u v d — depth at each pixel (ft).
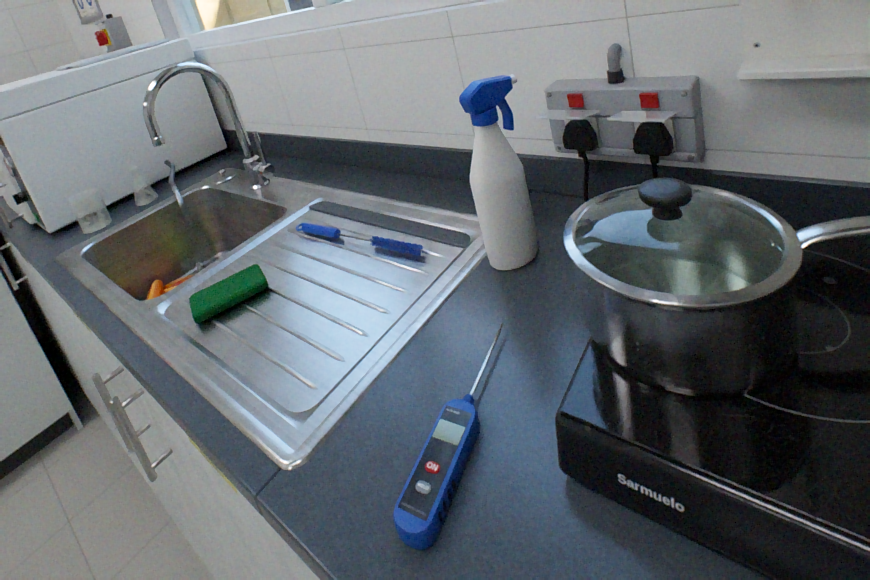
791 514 0.991
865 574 0.916
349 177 3.749
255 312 2.423
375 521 1.357
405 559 1.252
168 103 4.785
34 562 4.473
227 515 2.198
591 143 2.311
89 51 7.445
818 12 1.755
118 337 2.497
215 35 5.063
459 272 2.293
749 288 1.136
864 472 1.013
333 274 2.579
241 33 4.718
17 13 7.246
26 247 4.037
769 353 1.191
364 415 1.692
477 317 2.003
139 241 3.997
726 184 2.157
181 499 3.192
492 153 2.111
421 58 3.113
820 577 0.964
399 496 1.404
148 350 2.334
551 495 1.309
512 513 1.291
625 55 2.281
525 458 1.418
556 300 1.984
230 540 2.414
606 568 1.135
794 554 0.987
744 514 1.037
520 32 2.592
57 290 3.235
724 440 1.138
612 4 2.237
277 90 4.363
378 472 1.487
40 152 4.018
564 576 1.140
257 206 3.831
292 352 2.095
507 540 1.236
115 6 6.129
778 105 1.960
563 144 2.412
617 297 1.277
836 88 1.823
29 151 3.964
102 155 4.354
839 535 0.942
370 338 2.059
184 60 4.910
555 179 2.732
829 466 1.038
